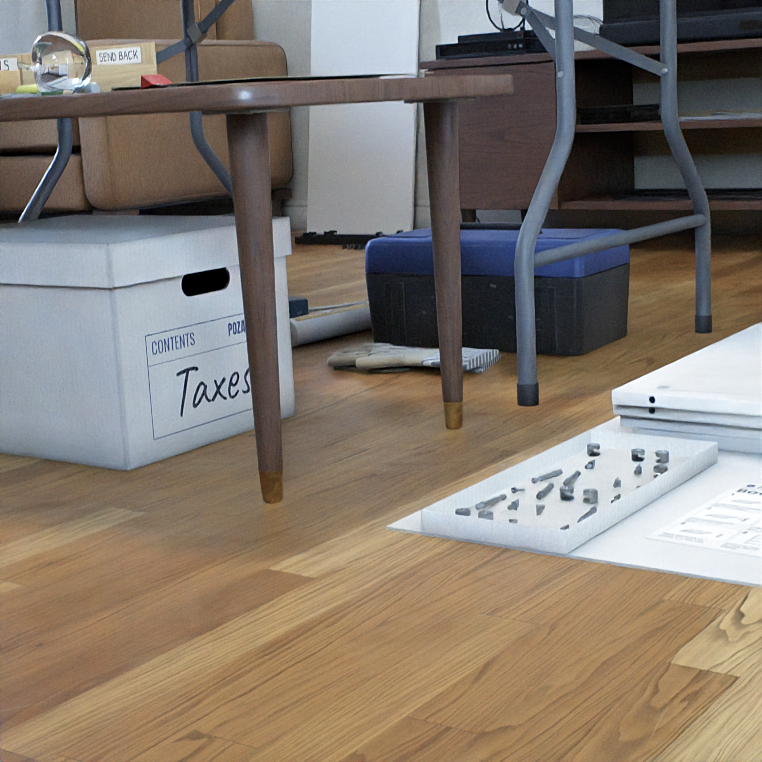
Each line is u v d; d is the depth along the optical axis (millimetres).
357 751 913
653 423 1646
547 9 4066
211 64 4218
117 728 966
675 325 2461
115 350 1626
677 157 2248
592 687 992
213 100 1347
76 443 1694
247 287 1443
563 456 1583
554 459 1566
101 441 1668
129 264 1622
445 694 993
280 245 1842
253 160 1413
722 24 3294
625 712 950
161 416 1691
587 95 3681
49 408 1710
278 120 4507
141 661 1081
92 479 1628
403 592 1202
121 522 1451
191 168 4174
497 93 1665
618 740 910
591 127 3536
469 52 3685
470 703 976
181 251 1690
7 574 1304
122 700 1011
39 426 1727
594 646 1065
